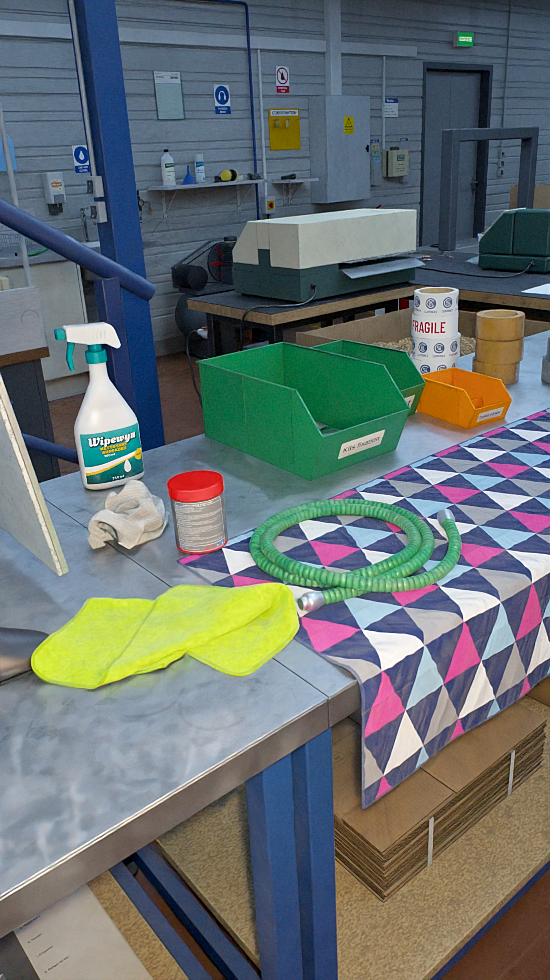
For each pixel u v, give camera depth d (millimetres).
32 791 657
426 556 975
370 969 1209
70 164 5054
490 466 1273
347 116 6152
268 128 5954
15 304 2758
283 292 2799
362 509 1112
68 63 4870
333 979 1014
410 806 1354
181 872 1402
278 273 2790
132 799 643
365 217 2827
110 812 631
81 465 1249
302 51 5958
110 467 1252
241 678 786
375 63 6451
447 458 1315
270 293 2858
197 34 5338
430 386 1510
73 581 988
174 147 5494
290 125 6065
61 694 776
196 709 745
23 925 1307
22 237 2729
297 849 922
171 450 1421
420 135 7018
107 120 2617
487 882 1342
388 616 876
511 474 1237
